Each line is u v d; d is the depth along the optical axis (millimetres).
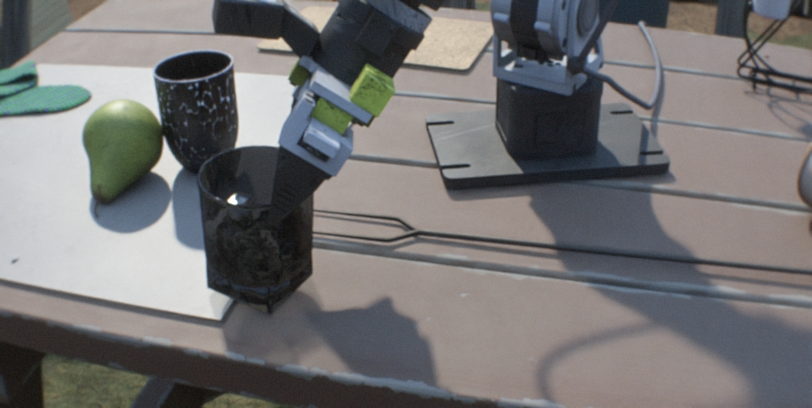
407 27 549
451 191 769
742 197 751
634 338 598
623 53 1034
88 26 1178
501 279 660
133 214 740
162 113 756
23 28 1986
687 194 761
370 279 664
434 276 665
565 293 643
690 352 582
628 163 777
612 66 1001
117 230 719
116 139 739
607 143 810
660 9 2529
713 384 554
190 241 703
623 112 870
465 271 670
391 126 875
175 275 664
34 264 679
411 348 597
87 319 626
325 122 526
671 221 721
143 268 672
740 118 887
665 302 630
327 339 606
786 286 640
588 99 757
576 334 604
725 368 566
